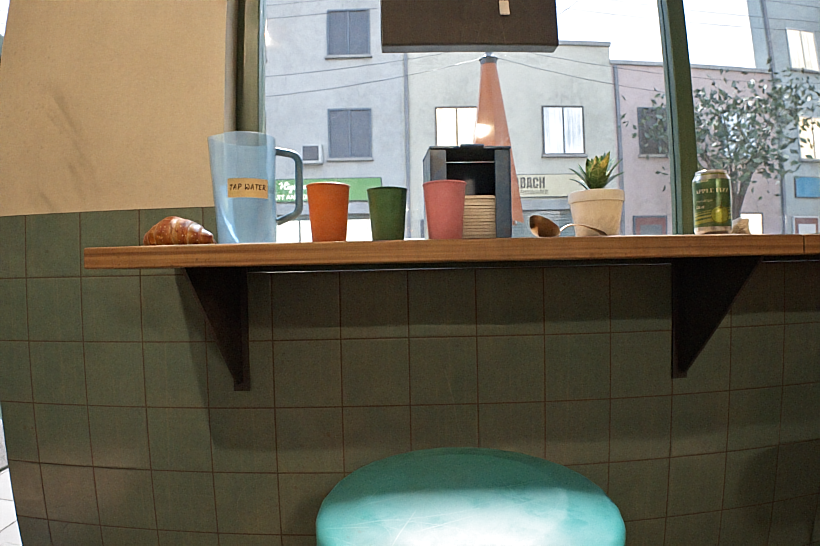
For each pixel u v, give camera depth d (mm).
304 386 1015
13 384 1010
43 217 1008
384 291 1015
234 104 1075
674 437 1021
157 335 1012
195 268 783
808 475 1025
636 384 1020
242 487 1015
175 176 1010
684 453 1022
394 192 811
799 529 1026
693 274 955
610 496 1021
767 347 1022
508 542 375
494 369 1017
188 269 757
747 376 1022
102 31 1007
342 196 771
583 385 1019
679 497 1022
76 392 1011
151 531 1014
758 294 1021
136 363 1012
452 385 1017
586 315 1018
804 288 1022
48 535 1012
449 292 1016
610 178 923
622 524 412
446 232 765
